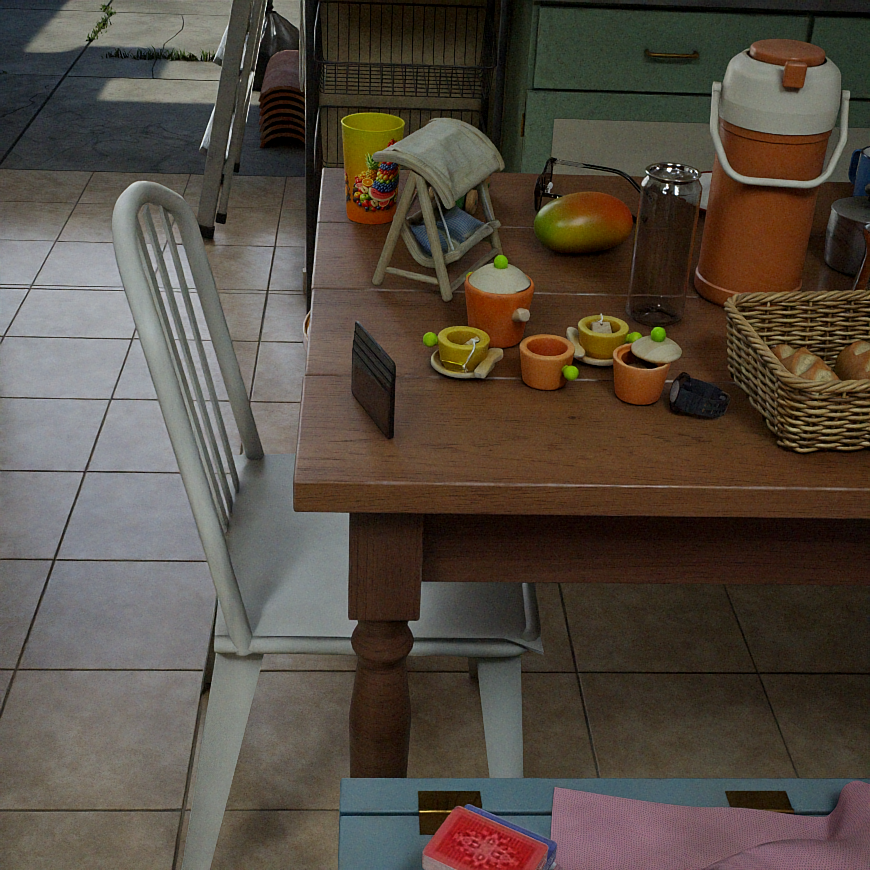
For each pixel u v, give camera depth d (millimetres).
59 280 3398
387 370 1215
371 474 1186
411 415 1283
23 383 2912
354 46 3082
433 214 1477
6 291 3327
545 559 1292
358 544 1244
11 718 1998
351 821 1240
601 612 2288
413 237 1517
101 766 1920
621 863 1208
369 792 1273
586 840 1230
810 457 1246
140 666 2114
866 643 2246
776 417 1256
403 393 1322
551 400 1322
